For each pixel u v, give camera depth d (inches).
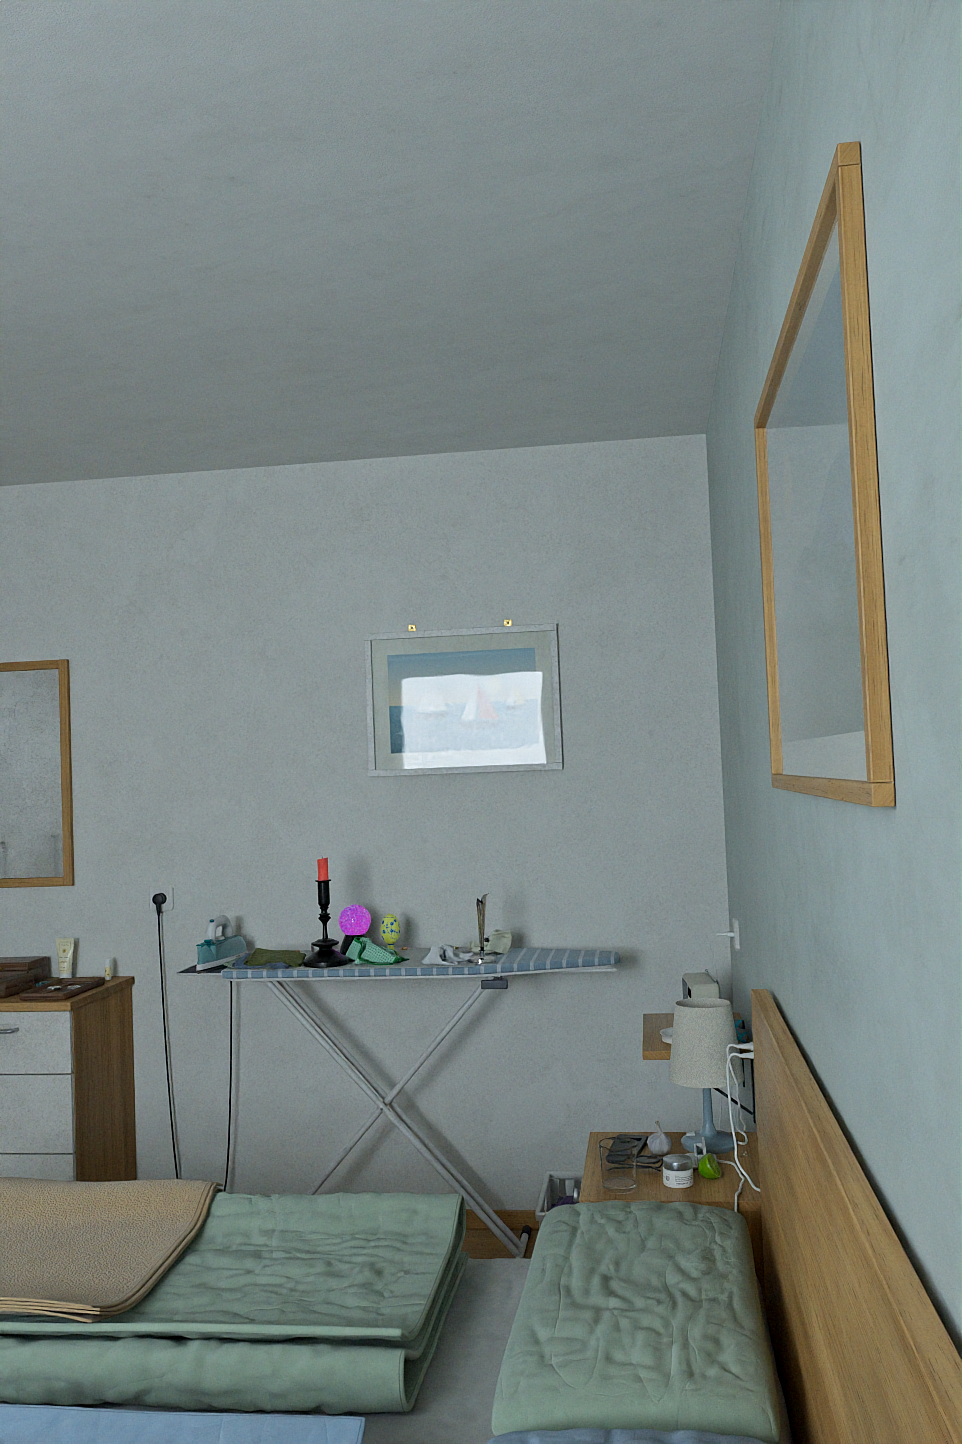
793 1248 69.82
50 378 120.21
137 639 158.84
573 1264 78.25
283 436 143.83
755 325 85.12
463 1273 89.22
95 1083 145.72
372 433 144.04
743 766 113.86
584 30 66.76
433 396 130.77
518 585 152.35
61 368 117.46
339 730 154.73
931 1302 39.23
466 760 152.07
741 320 95.55
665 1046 119.97
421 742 152.90
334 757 154.69
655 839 148.87
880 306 42.62
